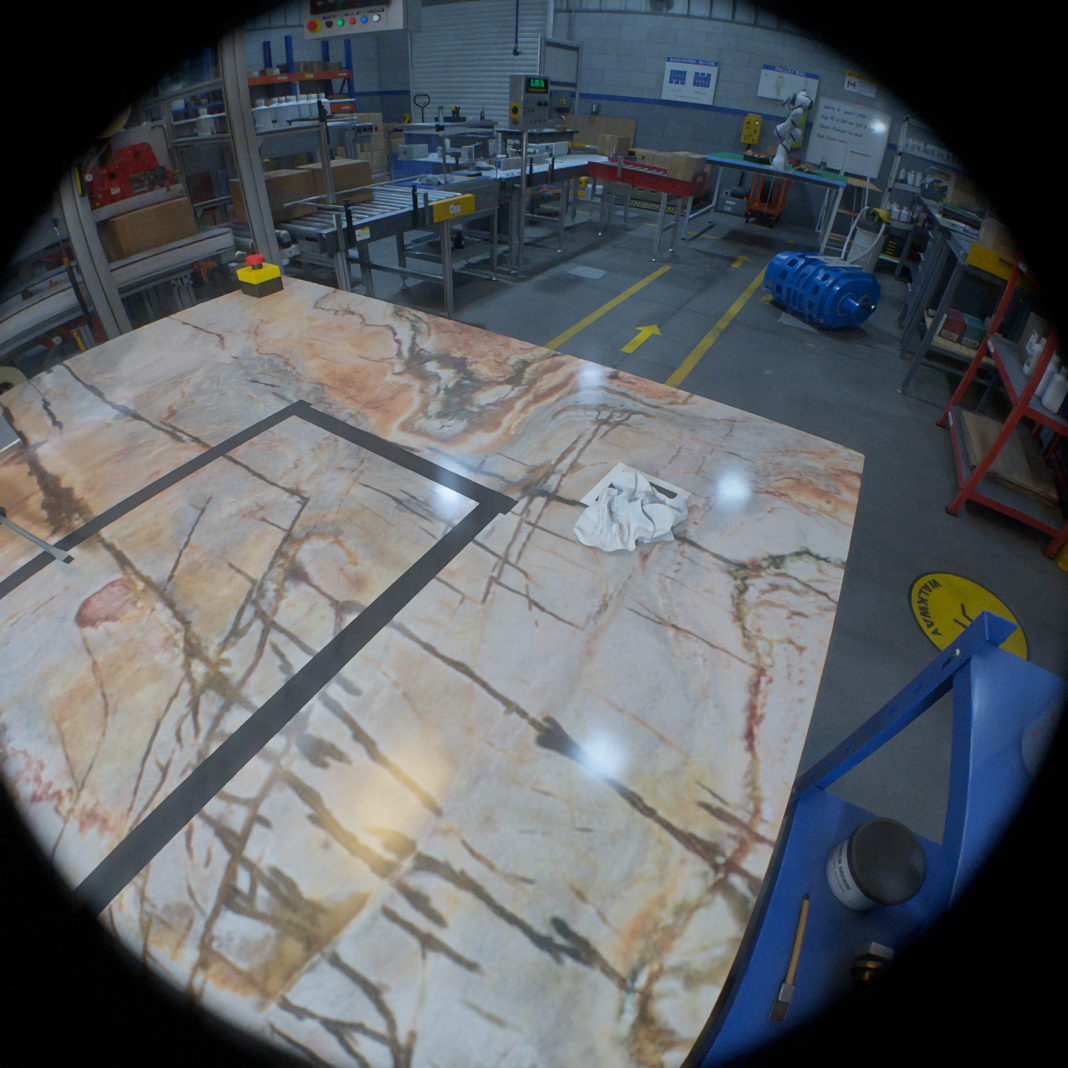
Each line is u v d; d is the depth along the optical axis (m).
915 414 2.564
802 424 2.407
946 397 2.754
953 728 0.386
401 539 0.528
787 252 3.507
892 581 1.669
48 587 0.460
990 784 0.322
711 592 0.488
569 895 0.302
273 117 2.869
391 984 0.261
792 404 2.549
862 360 3.040
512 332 3.068
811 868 0.603
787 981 0.498
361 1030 0.241
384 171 5.809
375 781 0.351
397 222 2.418
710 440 0.684
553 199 5.450
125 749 0.352
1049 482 1.856
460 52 7.000
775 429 0.713
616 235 5.027
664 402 0.755
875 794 1.144
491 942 0.281
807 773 0.677
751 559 0.522
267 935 0.274
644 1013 0.253
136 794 0.328
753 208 5.893
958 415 2.310
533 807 0.342
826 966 0.511
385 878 0.305
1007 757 0.336
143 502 0.558
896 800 1.130
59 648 0.411
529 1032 0.246
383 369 0.806
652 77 6.040
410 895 0.299
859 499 1.995
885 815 1.104
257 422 0.684
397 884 0.303
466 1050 0.237
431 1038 0.241
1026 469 1.914
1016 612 1.567
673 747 0.376
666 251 4.653
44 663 0.398
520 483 0.603
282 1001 0.247
